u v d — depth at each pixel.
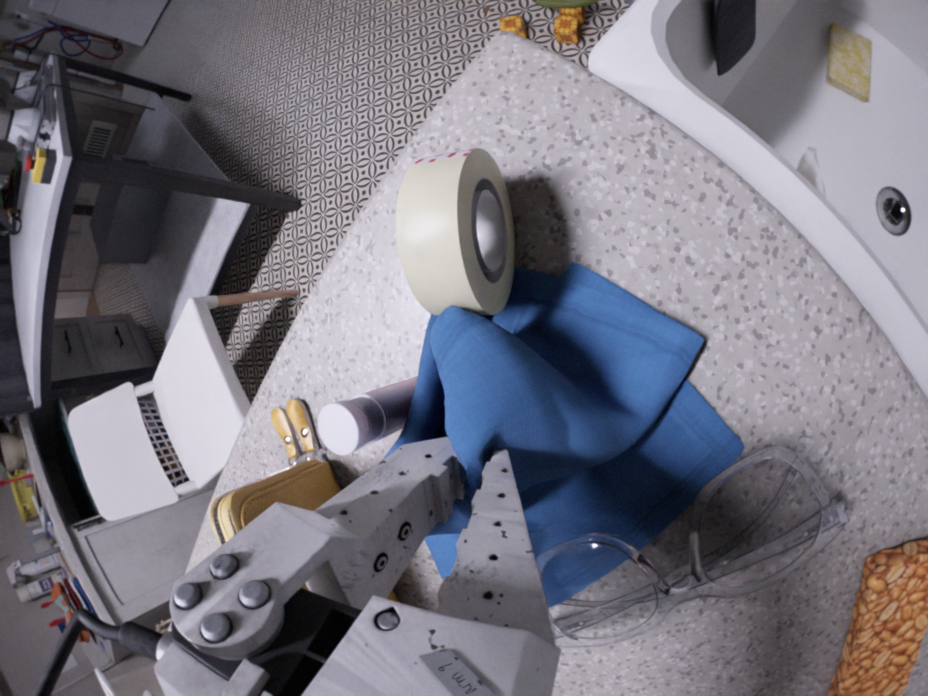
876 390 0.106
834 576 0.113
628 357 0.143
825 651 0.111
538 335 0.156
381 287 0.185
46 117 0.588
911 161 0.302
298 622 0.059
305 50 1.326
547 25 0.977
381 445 0.192
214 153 1.570
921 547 0.087
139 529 1.104
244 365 1.546
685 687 0.141
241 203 1.168
